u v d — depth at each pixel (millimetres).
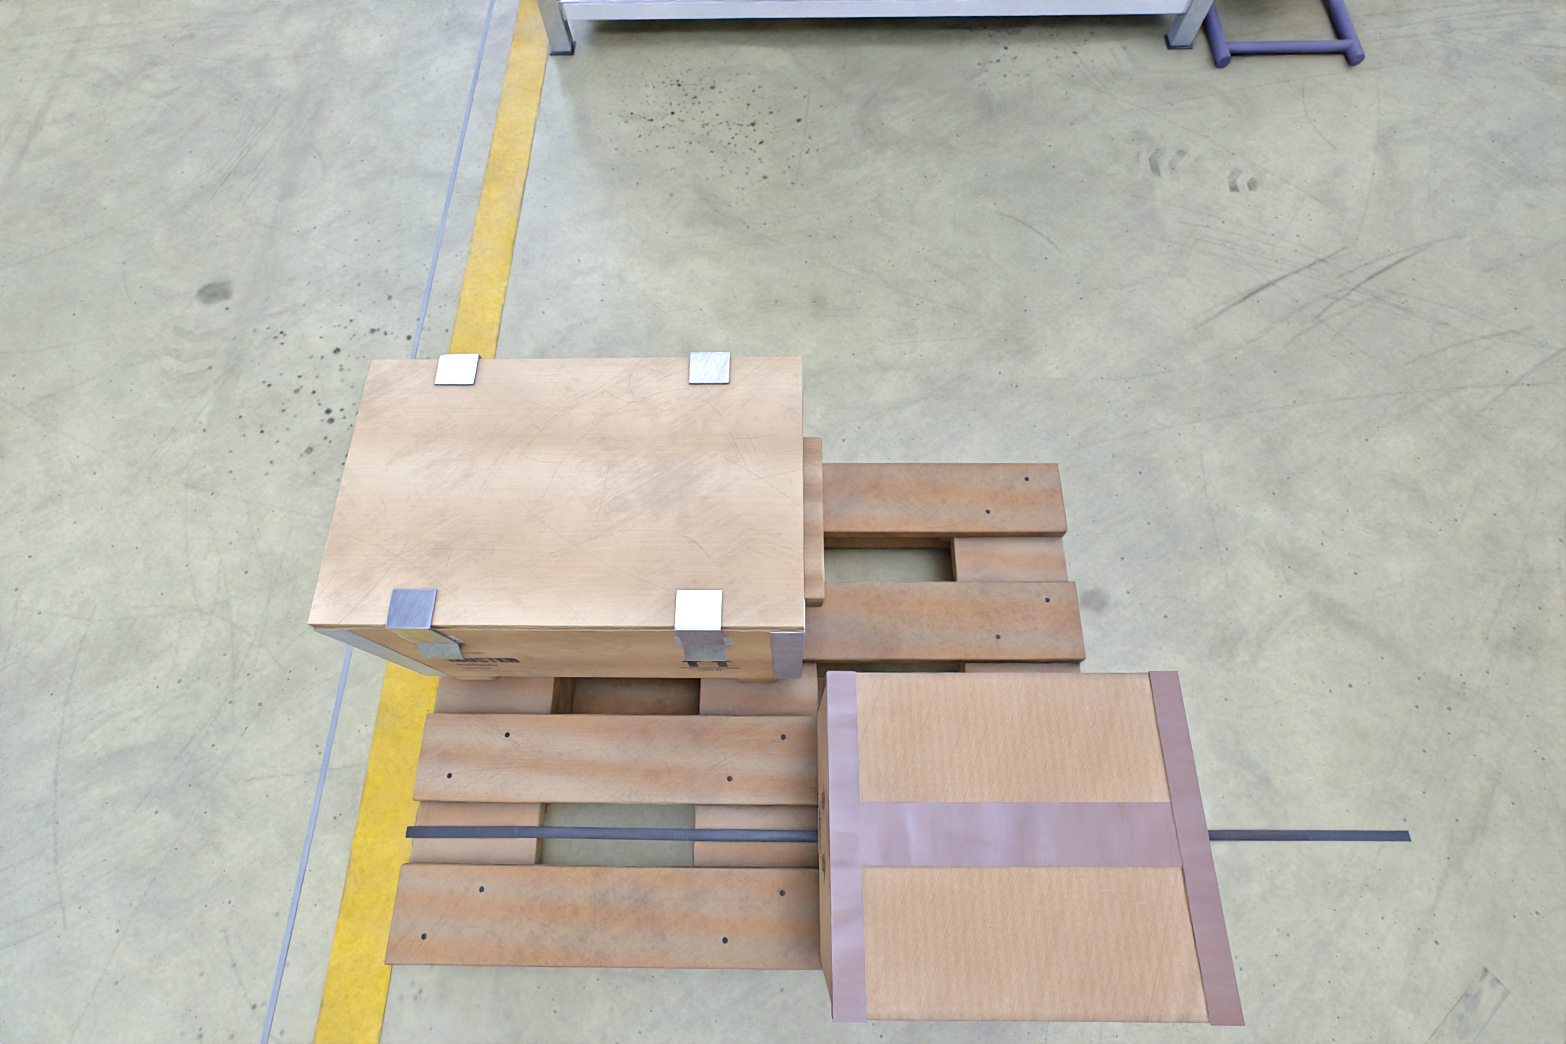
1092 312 1228
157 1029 870
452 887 791
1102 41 1465
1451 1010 862
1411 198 1308
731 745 843
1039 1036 857
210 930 908
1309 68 1430
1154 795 582
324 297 1260
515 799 824
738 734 847
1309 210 1302
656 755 840
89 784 973
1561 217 1288
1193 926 546
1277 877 915
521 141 1385
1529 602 1039
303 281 1273
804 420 1160
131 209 1337
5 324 1246
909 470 966
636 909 782
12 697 1016
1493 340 1198
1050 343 1207
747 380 714
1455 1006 864
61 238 1313
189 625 1051
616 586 640
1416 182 1322
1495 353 1189
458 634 653
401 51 1480
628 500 670
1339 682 1002
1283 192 1318
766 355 1205
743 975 884
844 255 1277
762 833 826
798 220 1307
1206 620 1036
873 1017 530
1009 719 605
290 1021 872
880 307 1237
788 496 669
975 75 1435
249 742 990
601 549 653
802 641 665
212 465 1144
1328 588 1050
